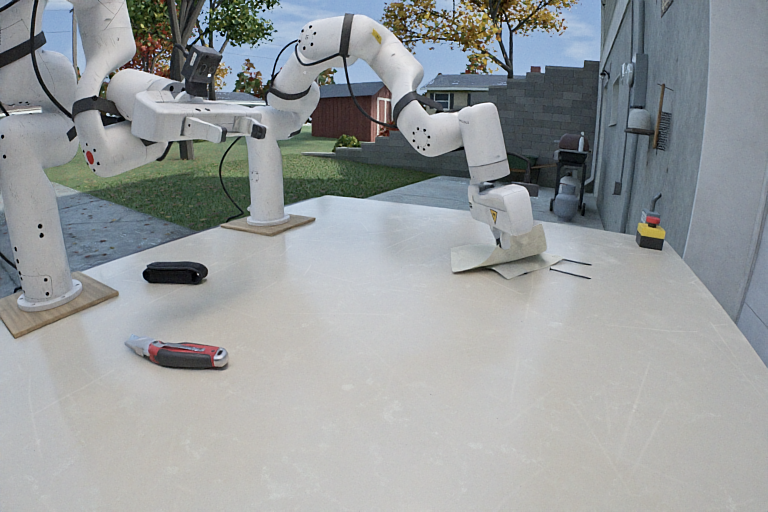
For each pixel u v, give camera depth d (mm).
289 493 273
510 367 440
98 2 425
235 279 691
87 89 439
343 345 490
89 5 420
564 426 339
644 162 2213
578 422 342
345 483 286
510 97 7535
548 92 7128
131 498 246
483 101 7835
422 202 5543
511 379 418
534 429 339
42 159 494
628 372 414
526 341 496
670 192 1533
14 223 471
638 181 2381
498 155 658
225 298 613
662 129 1607
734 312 1112
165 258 796
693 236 1161
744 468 245
